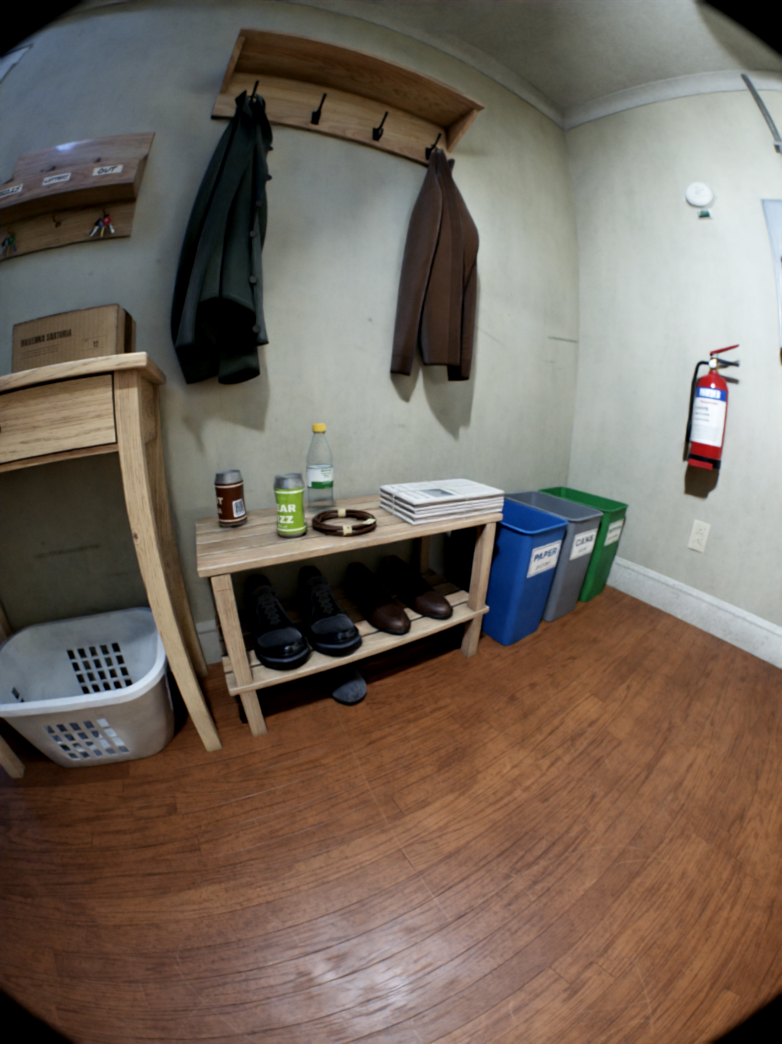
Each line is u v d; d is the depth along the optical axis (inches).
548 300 47.08
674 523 44.78
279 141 22.07
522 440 52.35
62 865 10.03
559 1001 5.77
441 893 14.95
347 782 23.84
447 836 19.27
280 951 10.17
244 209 20.02
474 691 34.27
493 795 22.45
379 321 35.25
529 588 39.08
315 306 31.34
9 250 12.78
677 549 44.70
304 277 29.70
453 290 31.75
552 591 44.57
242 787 22.11
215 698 31.14
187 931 9.78
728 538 37.01
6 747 14.70
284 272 28.56
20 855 8.44
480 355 43.51
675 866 12.46
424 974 9.30
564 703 31.59
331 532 27.63
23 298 16.07
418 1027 5.57
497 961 9.67
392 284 34.46
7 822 10.20
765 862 8.22
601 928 10.11
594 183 38.77
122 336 15.48
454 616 36.51
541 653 39.81
